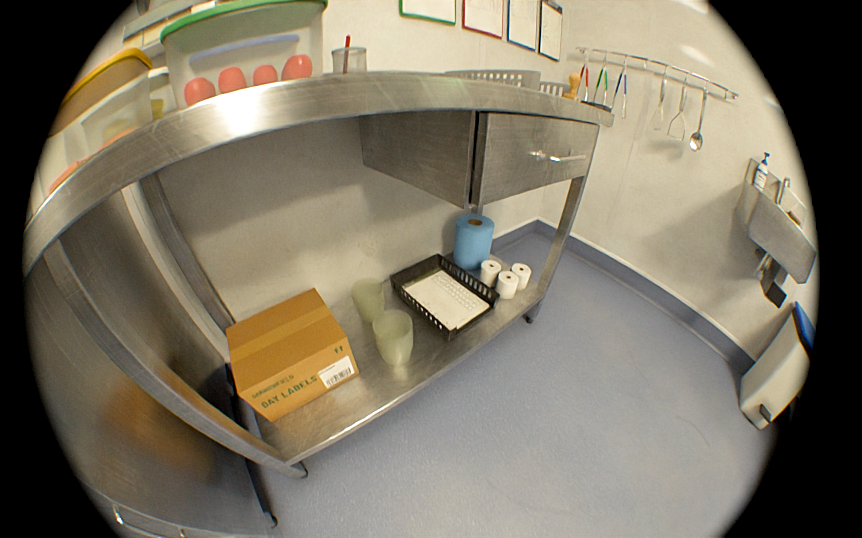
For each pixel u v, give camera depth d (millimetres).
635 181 1036
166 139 120
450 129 377
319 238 809
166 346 424
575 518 483
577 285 1306
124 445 159
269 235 696
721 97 440
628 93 848
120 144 93
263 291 773
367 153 642
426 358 757
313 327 623
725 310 766
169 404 240
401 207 949
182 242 479
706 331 886
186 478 257
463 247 1042
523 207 1494
